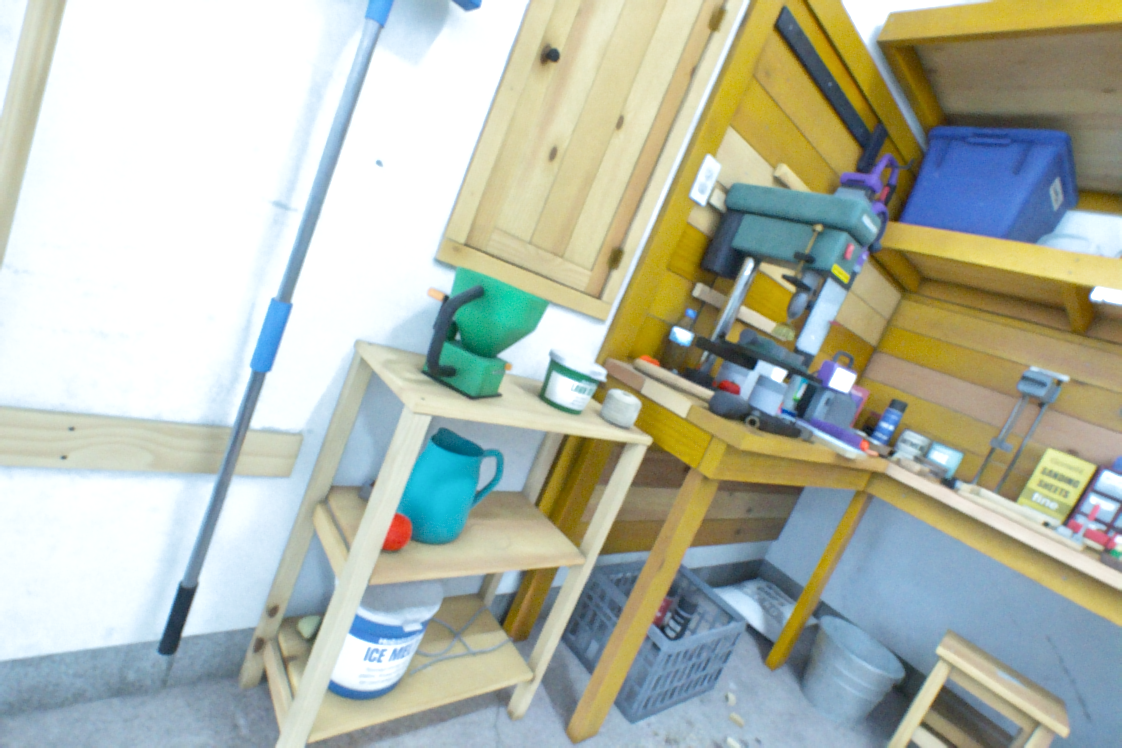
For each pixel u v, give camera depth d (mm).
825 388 1738
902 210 2166
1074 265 1549
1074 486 1868
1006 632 2027
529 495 1426
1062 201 1926
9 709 906
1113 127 1676
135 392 842
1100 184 2005
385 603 1018
